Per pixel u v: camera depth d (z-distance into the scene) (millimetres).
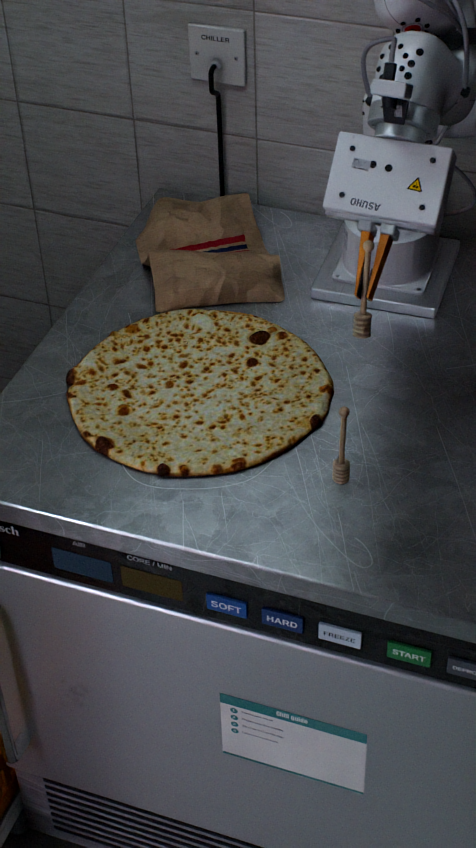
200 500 1514
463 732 1497
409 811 1640
